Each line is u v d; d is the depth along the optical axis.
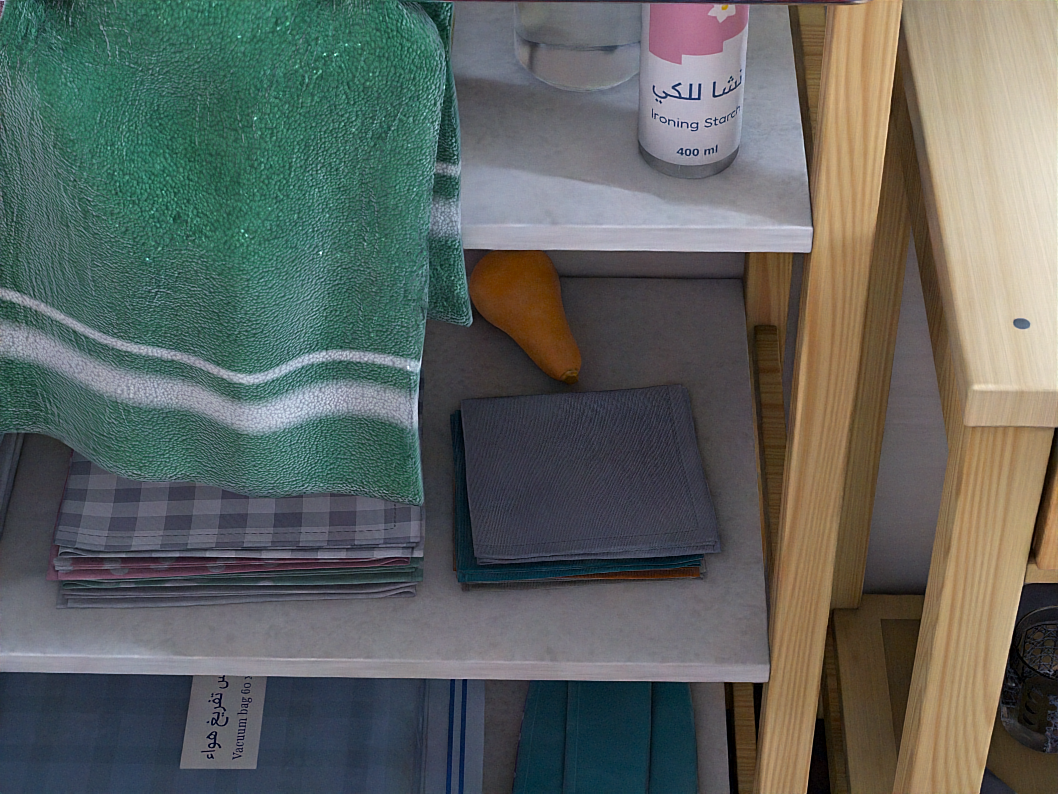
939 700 1.300
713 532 1.524
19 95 1.073
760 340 1.736
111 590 1.516
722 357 1.694
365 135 1.101
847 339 1.281
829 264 1.244
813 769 2.009
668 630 1.493
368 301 1.180
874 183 1.207
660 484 1.560
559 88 1.326
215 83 1.083
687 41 1.198
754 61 1.346
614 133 1.293
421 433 1.576
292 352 1.194
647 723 1.847
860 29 1.142
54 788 1.751
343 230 1.141
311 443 1.253
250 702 1.810
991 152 1.244
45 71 1.068
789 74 1.336
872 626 1.935
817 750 2.025
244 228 1.115
